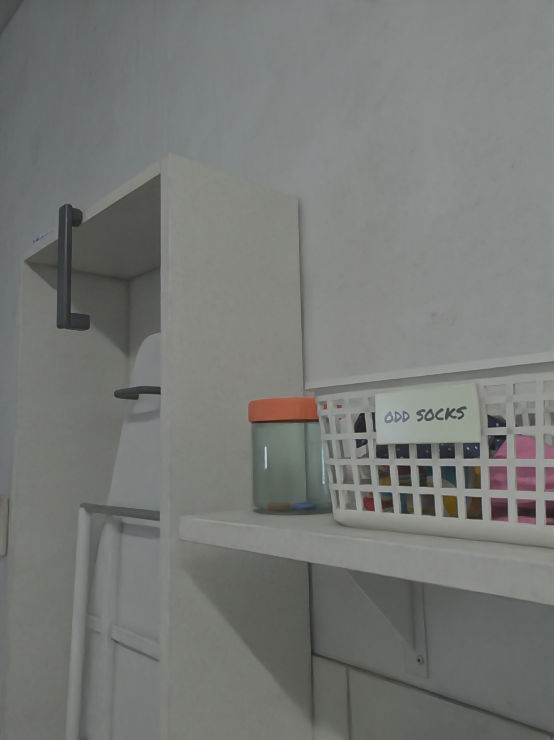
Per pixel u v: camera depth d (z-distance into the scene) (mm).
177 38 954
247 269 647
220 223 629
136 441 800
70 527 878
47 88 1350
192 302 595
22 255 878
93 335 934
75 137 1221
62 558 866
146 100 1015
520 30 530
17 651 815
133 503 788
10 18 1560
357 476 408
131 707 740
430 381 367
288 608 633
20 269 880
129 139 1051
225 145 840
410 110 610
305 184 715
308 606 651
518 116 525
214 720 560
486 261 536
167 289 581
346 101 676
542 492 321
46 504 860
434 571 330
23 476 843
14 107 1506
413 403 370
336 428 463
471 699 520
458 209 561
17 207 1445
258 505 621
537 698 480
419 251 589
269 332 658
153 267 917
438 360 565
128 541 787
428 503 421
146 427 785
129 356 967
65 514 876
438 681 543
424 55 602
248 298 643
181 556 556
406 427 373
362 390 404
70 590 869
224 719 567
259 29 801
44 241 820
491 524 342
